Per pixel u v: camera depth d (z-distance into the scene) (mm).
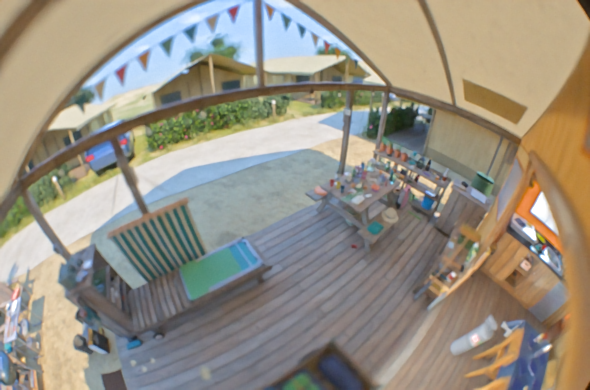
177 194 4054
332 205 3082
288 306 2194
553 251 1095
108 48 864
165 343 1683
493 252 1798
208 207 3683
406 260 2619
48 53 248
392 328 1870
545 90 525
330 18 1795
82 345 1218
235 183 4331
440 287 1974
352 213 3036
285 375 1192
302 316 2088
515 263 1598
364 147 5955
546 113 642
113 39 782
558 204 331
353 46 2317
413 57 1868
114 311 1403
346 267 2613
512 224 1655
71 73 636
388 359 1565
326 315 2083
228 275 2114
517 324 897
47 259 2166
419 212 3465
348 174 2848
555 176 472
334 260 2718
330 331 1922
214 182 4396
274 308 2174
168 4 882
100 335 1387
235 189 4146
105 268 1638
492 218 1938
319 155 5408
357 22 1663
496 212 1845
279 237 3086
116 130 1268
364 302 2177
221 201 3826
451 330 1638
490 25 546
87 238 2852
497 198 2097
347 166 4911
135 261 1829
